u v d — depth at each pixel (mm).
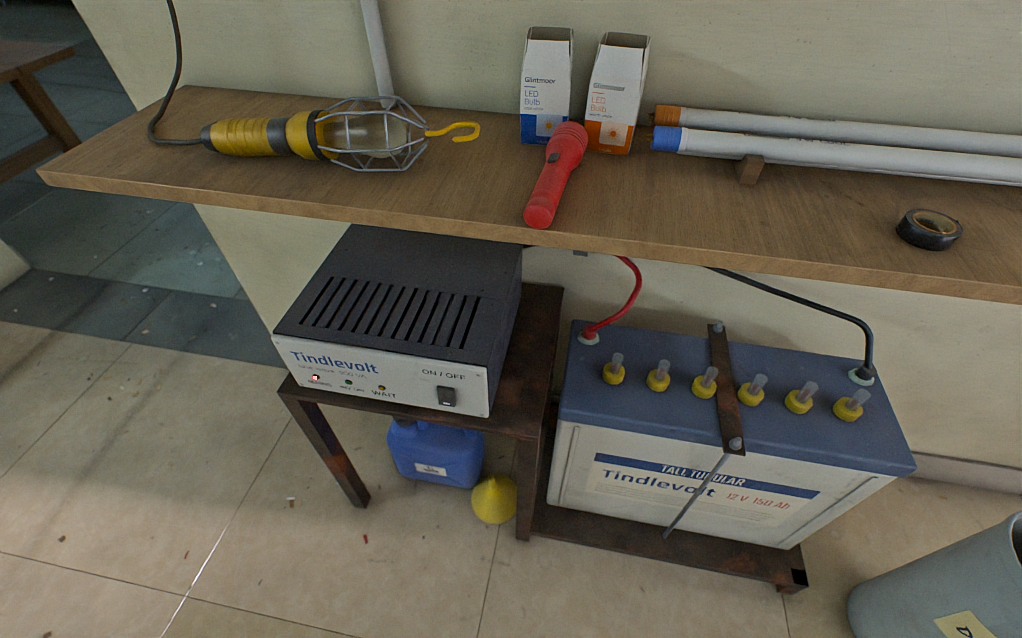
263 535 1019
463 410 662
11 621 907
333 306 656
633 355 772
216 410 1234
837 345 870
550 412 1152
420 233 774
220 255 1673
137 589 946
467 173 546
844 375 747
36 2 3946
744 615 923
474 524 1039
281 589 948
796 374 747
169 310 1484
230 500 1071
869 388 730
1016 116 551
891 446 662
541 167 557
